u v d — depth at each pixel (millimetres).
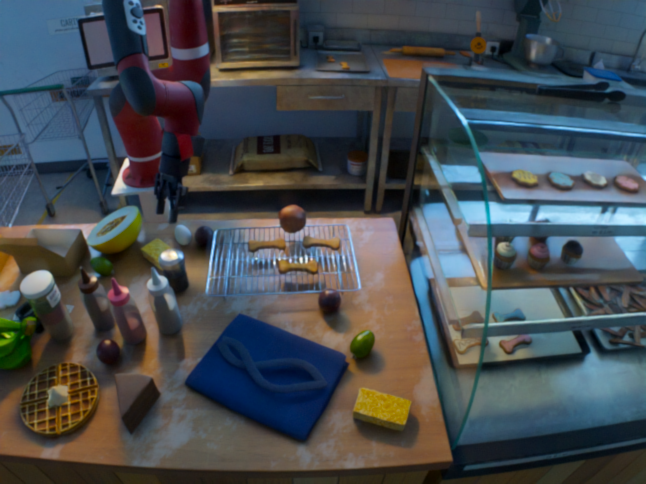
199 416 840
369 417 826
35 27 2509
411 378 919
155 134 1387
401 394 889
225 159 2902
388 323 1031
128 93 909
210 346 970
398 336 1003
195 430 816
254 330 988
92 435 790
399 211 2896
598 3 2542
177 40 1126
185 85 993
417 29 2696
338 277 1141
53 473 850
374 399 848
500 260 987
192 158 2671
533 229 866
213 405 860
